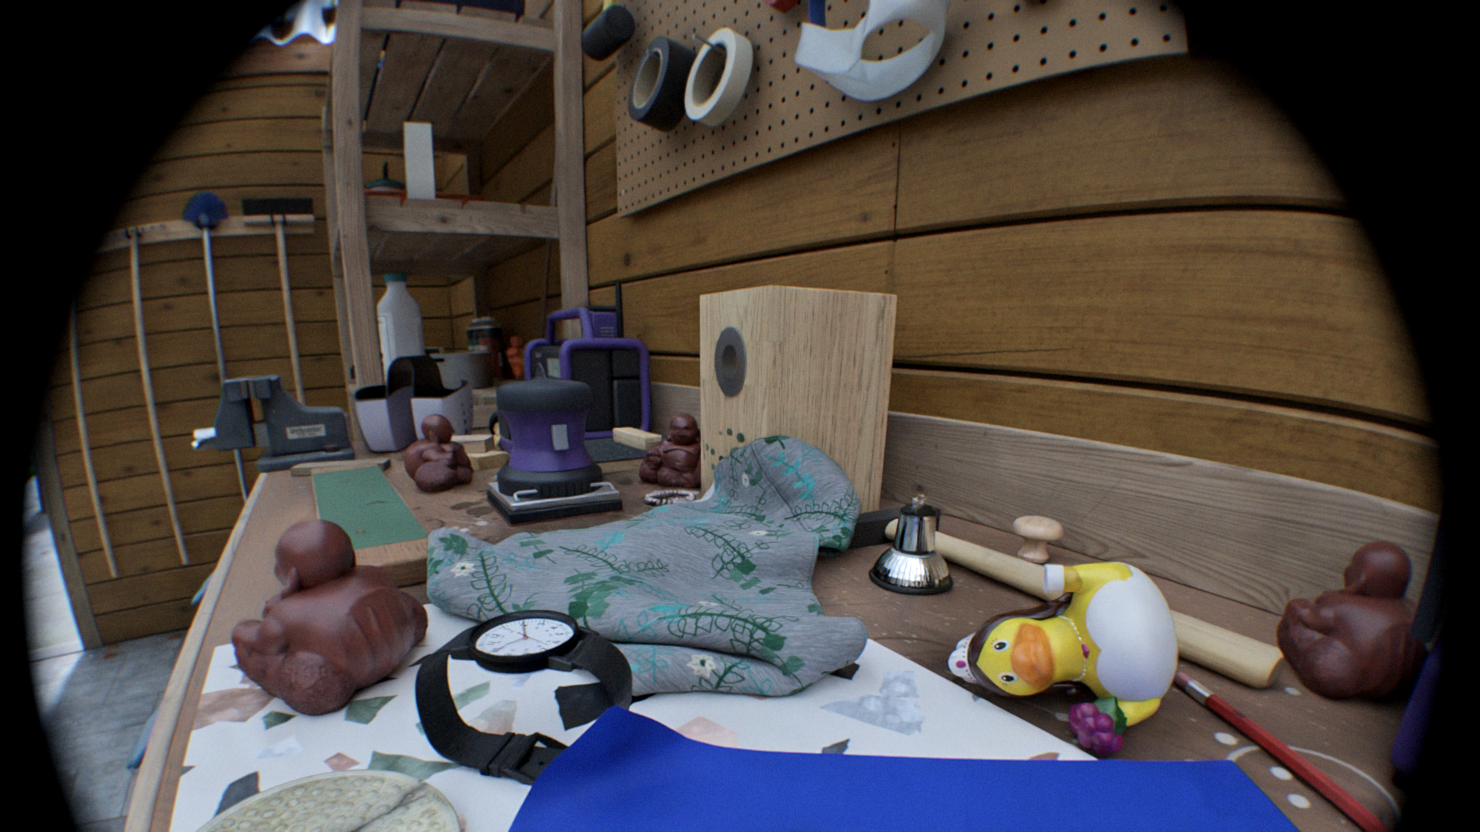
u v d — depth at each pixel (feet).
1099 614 0.780
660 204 3.171
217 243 6.440
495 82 4.379
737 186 2.613
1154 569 1.440
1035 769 0.760
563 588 1.114
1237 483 1.250
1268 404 1.241
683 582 1.246
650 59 2.581
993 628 0.892
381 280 7.618
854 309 1.682
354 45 2.922
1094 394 1.554
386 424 2.871
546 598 1.077
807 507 1.617
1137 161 1.329
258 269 6.791
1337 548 1.101
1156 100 1.249
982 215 1.710
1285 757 0.742
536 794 0.664
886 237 2.049
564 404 1.768
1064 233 1.524
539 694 0.921
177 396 6.677
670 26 2.663
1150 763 0.766
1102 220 1.441
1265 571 1.230
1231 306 1.240
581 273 4.062
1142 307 1.405
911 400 2.065
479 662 0.657
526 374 3.687
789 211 2.375
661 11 2.699
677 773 0.750
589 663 0.670
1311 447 1.163
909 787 0.732
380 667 0.896
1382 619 0.839
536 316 5.172
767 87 2.223
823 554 1.526
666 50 2.424
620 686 0.692
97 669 6.290
